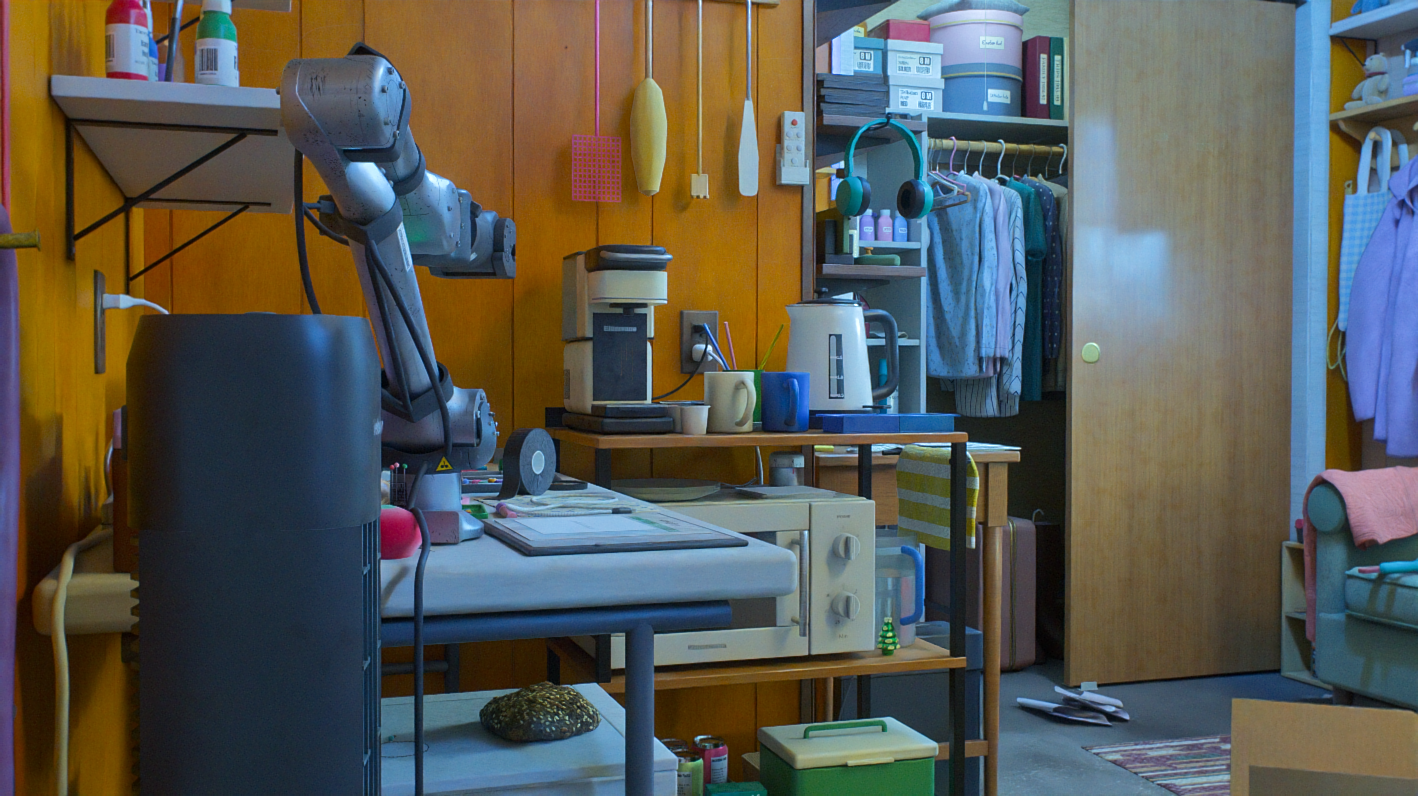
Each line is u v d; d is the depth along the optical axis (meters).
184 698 0.805
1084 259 3.783
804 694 2.510
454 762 1.206
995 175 4.710
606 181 2.336
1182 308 3.889
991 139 4.660
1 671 0.673
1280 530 4.014
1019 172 4.739
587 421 2.119
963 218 4.192
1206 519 3.930
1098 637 3.823
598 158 2.332
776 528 2.082
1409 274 3.715
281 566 0.810
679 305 2.425
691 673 2.040
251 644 0.809
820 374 2.274
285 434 0.809
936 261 4.355
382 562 1.096
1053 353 4.178
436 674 2.303
